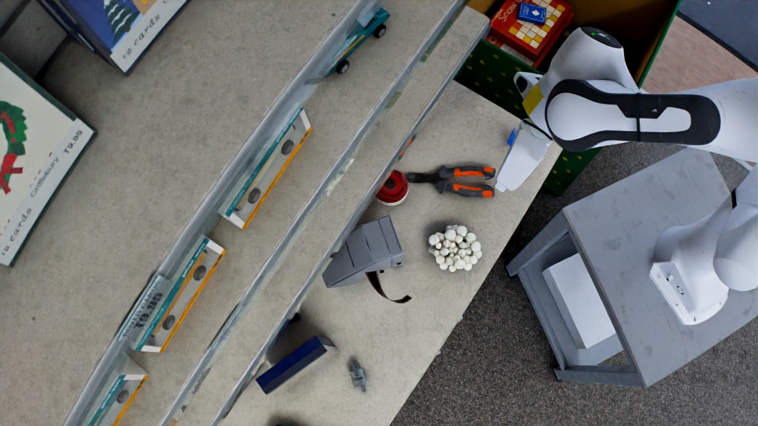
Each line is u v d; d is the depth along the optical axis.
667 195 1.240
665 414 1.939
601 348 1.797
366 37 0.690
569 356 1.795
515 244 2.107
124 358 0.605
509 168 0.913
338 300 1.221
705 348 1.156
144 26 0.434
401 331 1.202
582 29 0.810
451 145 1.292
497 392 1.987
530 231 2.116
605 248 1.217
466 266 1.179
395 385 1.177
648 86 2.238
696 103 0.626
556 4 1.914
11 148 0.354
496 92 1.740
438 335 1.198
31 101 0.350
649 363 1.155
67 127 0.402
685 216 1.227
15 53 0.414
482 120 1.303
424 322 1.205
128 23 0.414
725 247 0.856
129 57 0.441
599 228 1.227
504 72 1.605
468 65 1.694
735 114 0.609
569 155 1.807
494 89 1.731
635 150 2.177
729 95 0.615
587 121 0.733
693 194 1.238
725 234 0.870
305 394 1.177
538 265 1.867
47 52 0.451
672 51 2.275
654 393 1.960
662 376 1.147
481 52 1.583
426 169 1.280
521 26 1.895
